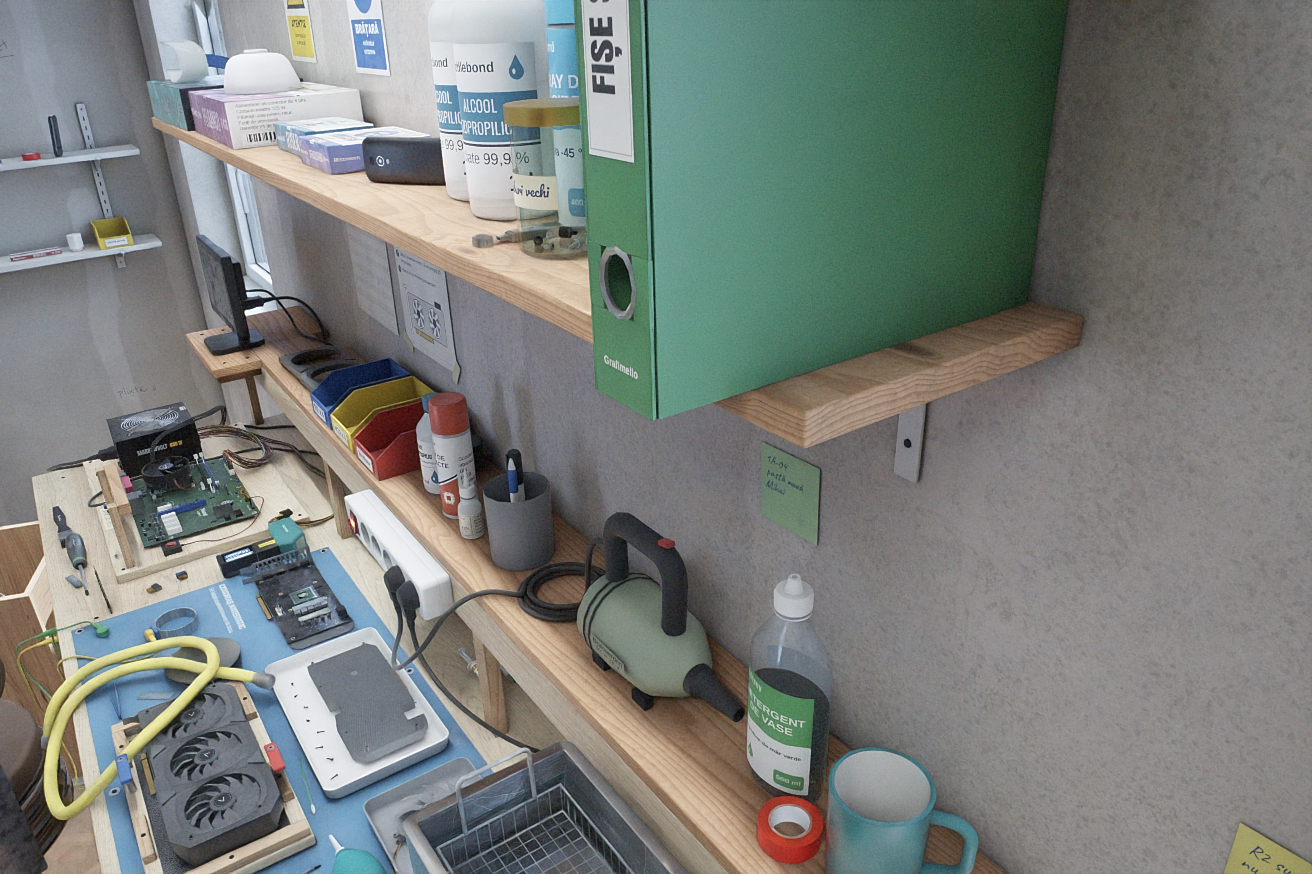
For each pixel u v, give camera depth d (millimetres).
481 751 1220
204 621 1492
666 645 874
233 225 3205
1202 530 524
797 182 425
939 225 494
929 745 768
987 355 500
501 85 769
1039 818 687
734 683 944
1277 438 476
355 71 1462
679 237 396
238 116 1321
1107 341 542
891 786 735
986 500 650
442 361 1479
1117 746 612
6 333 3203
